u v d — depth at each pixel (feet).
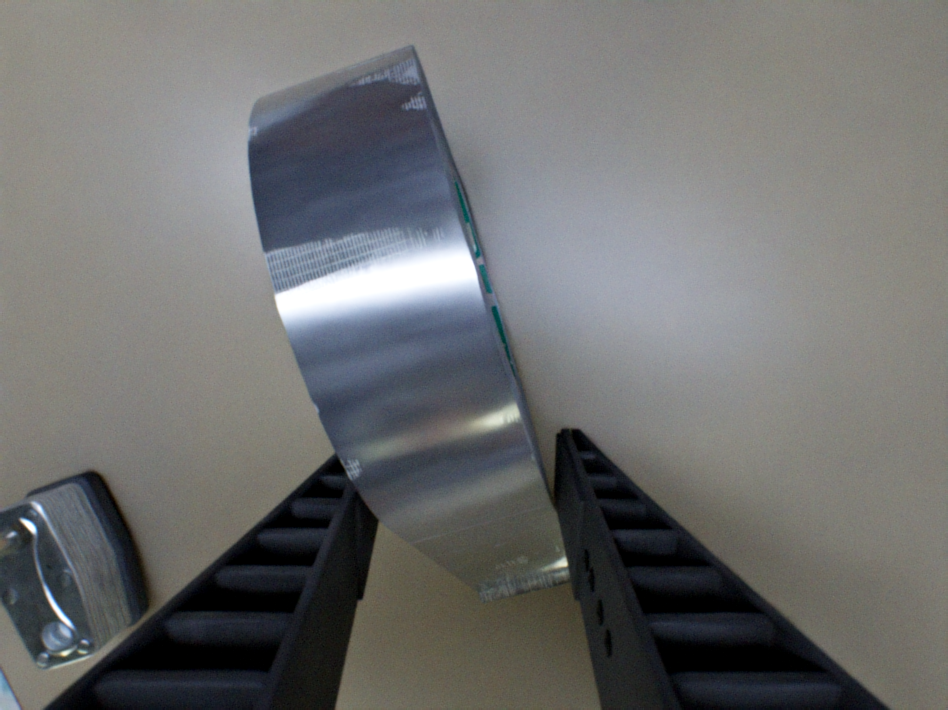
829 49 0.626
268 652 0.284
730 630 0.281
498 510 0.456
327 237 0.357
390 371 0.362
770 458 0.669
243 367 0.684
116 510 0.707
